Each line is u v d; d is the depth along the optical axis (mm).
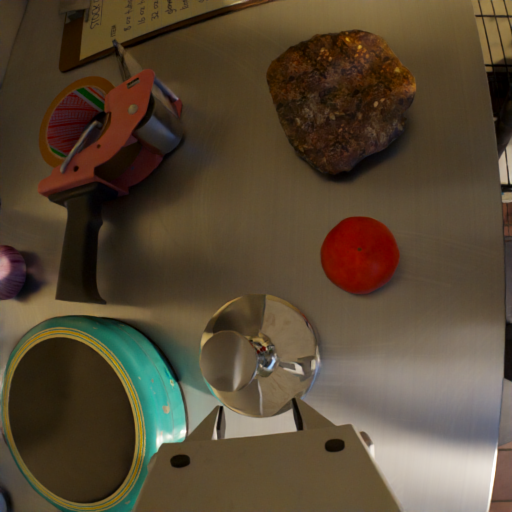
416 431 325
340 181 376
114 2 492
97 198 407
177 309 402
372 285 315
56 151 420
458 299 332
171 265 411
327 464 116
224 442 139
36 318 452
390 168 365
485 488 298
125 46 474
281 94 351
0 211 496
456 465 309
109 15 490
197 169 419
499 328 318
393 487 321
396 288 348
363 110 344
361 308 354
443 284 338
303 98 349
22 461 366
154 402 340
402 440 327
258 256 387
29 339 382
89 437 347
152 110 375
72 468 347
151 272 416
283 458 123
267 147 402
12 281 438
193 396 384
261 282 383
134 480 329
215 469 120
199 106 431
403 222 355
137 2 479
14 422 375
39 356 375
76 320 371
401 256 351
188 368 390
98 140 385
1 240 487
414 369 334
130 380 343
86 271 390
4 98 533
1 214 494
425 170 356
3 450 442
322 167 362
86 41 493
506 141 467
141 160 435
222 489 108
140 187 436
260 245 389
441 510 305
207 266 400
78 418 353
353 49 333
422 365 332
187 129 431
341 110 347
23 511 422
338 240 320
